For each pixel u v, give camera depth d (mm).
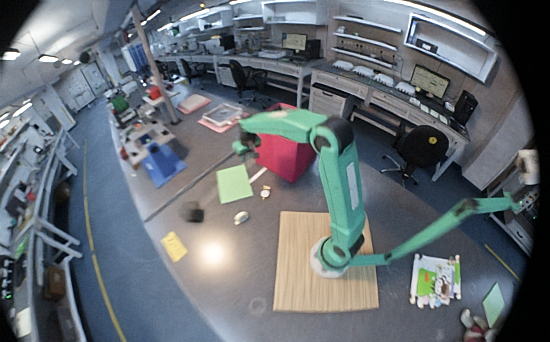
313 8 1971
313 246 653
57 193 2047
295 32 2535
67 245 1490
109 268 1475
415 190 1709
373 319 480
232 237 774
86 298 1224
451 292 419
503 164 931
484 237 1079
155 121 1069
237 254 724
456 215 238
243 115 1373
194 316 1210
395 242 654
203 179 1004
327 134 294
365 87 1796
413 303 469
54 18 1011
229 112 1403
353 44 1993
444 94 1398
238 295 617
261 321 547
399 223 705
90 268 1460
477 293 359
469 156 1512
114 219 1886
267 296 606
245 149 673
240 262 701
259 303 591
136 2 1321
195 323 1171
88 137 3714
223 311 579
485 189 1412
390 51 1671
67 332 738
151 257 1562
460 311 355
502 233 976
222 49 3511
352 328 479
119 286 1355
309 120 345
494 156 1032
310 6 1972
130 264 1513
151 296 1312
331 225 428
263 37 3067
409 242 408
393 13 1240
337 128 290
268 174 979
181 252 744
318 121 335
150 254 1583
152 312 1216
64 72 4717
